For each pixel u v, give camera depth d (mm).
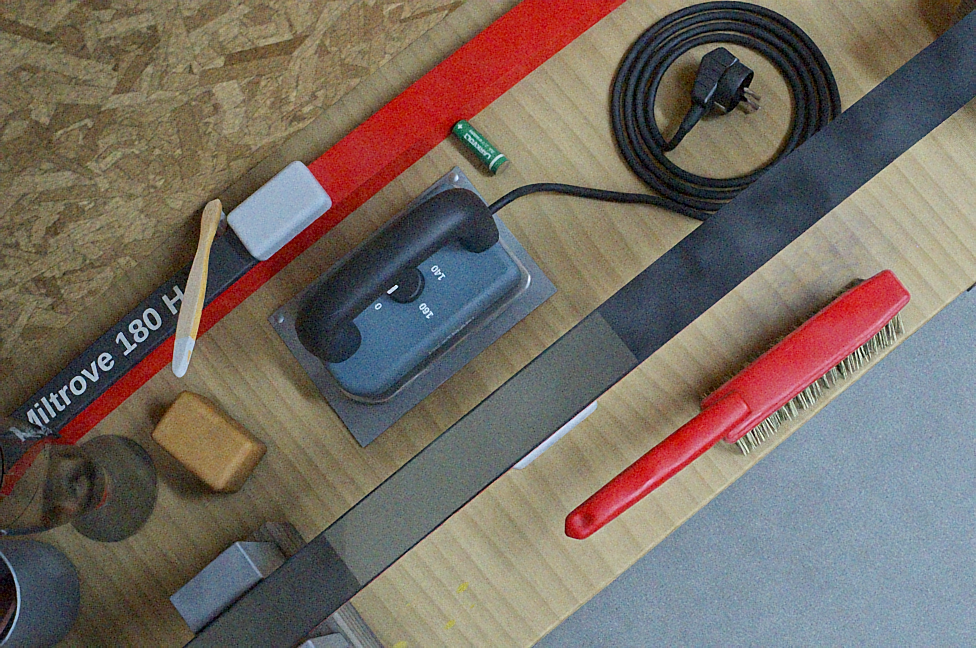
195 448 823
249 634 721
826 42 898
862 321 810
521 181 887
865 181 754
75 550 854
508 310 871
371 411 862
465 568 850
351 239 882
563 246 880
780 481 1635
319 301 761
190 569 852
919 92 762
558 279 877
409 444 862
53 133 685
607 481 857
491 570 850
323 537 728
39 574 798
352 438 863
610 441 861
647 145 884
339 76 869
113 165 757
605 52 899
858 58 897
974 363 1653
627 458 859
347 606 831
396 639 844
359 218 884
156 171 800
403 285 825
